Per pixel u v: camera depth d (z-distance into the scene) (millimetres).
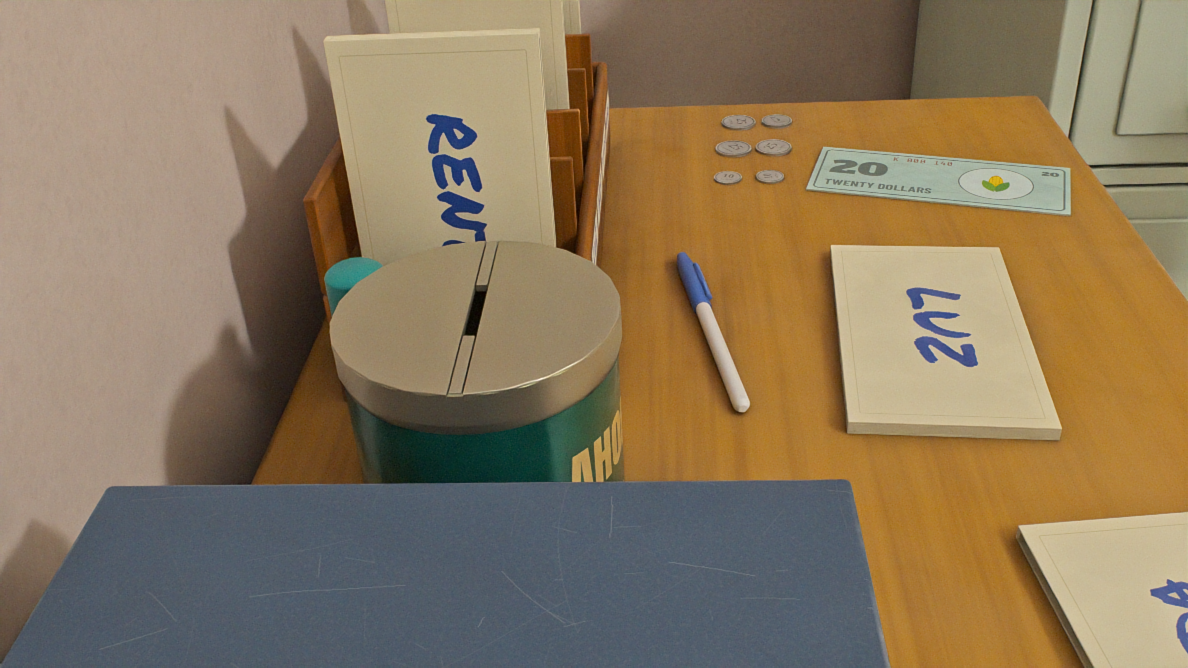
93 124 431
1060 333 586
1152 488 486
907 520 478
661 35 1432
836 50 1432
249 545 323
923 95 1360
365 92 509
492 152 521
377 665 285
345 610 301
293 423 556
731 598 297
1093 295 615
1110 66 895
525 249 452
